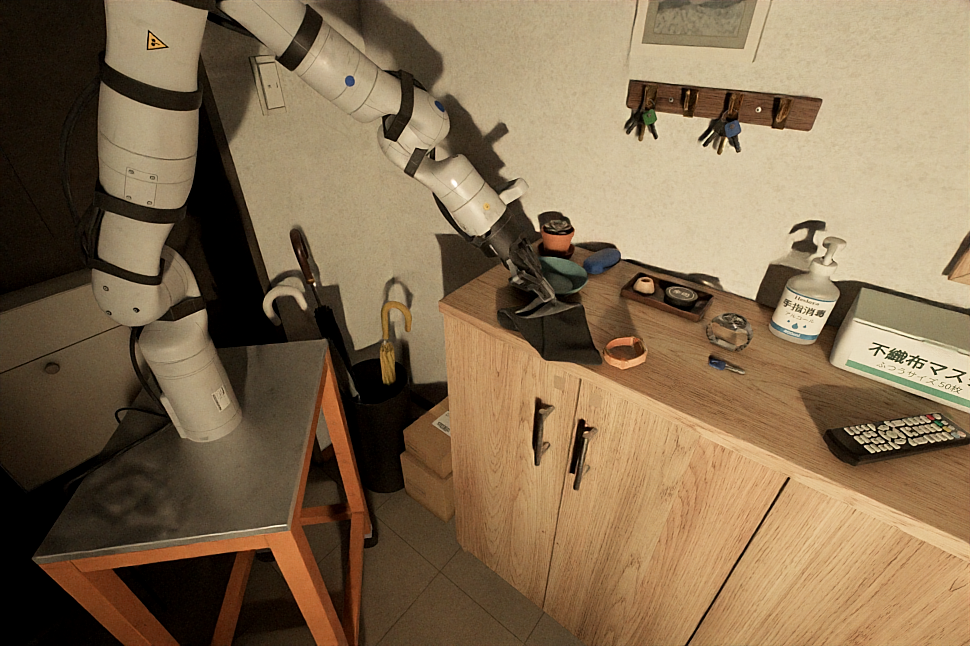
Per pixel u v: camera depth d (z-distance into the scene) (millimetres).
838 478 573
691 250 952
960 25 601
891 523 547
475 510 1230
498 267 1019
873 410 668
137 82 449
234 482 722
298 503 729
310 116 1212
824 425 644
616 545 912
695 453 689
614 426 769
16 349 955
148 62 443
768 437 626
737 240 888
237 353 984
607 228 1049
